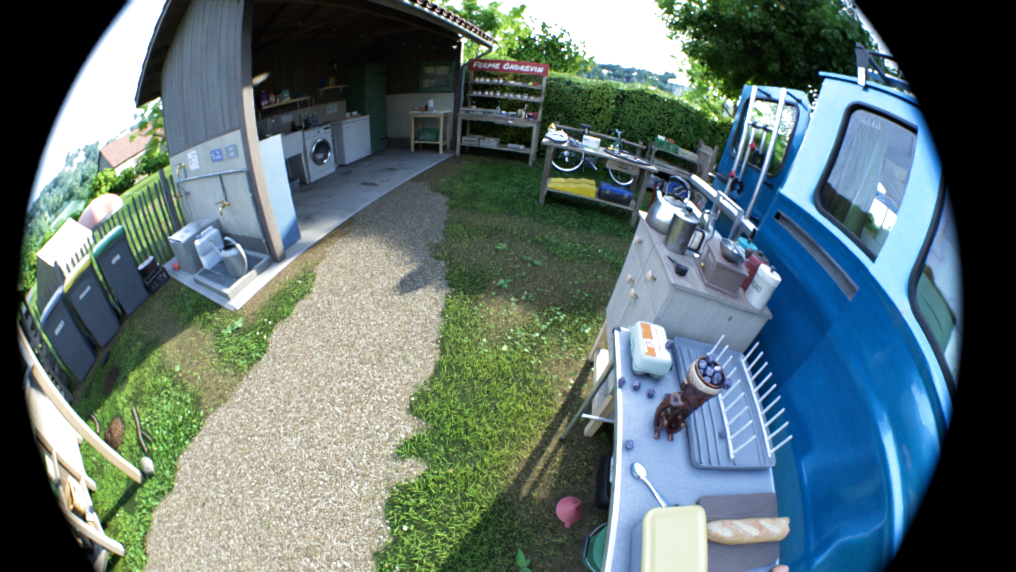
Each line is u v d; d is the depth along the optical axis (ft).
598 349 5.055
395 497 3.270
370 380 4.655
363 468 3.513
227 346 4.663
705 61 10.274
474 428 4.207
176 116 4.177
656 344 2.170
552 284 7.100
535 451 3.978
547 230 9.370
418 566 2.601
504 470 3.733
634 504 1.421
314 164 12.074
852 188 1.301
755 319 2.166
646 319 2.775
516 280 7.104
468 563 2.685
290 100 9.747
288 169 11.803
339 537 2.692
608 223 10.460
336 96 13.325
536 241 8.709
